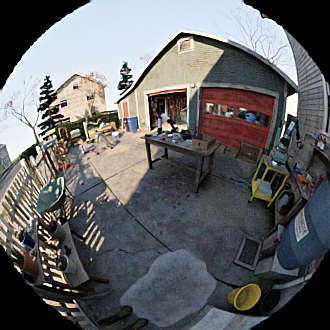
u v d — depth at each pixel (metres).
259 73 1.447
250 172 2.226
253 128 2.503
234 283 0.533
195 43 1.973
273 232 0.787
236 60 1.652
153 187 1.993
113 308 0.314
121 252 0.972
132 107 5.799
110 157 3.222
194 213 1.470
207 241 1.079
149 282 0.683
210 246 1.015
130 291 0.562
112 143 4.502
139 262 0.887
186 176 2.247
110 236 1.142
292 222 0.425
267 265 0.439
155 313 0.345
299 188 0.550
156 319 0.271
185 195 1.793
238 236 1.043
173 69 3.099
